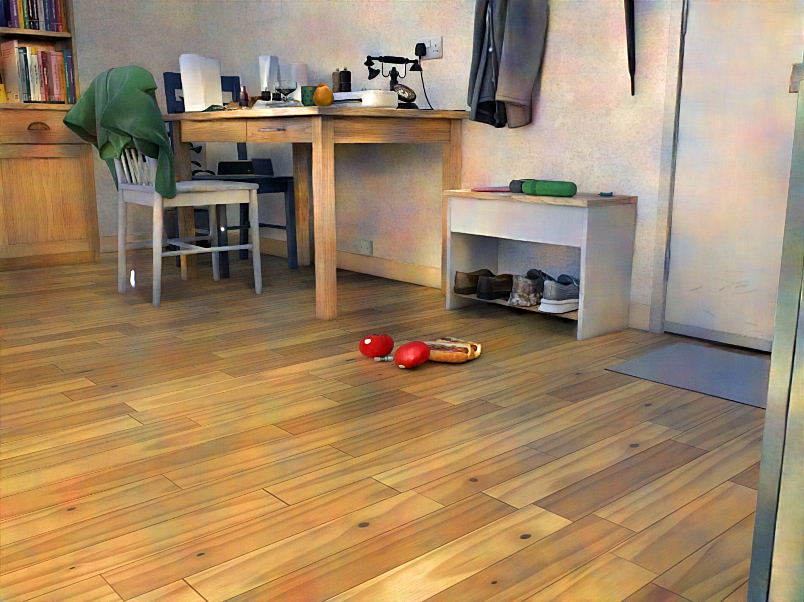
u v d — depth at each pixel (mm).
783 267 631
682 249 2497
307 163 3985
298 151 3843
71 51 3918
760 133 2264
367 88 3551
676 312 2544
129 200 3157
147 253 4407
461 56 3094
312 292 3285
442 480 1471
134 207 4530
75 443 1649
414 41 3281
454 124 3039
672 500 1391
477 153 3101
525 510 1353
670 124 2453
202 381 2073
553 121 2805
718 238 2402
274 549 1223
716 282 2427
